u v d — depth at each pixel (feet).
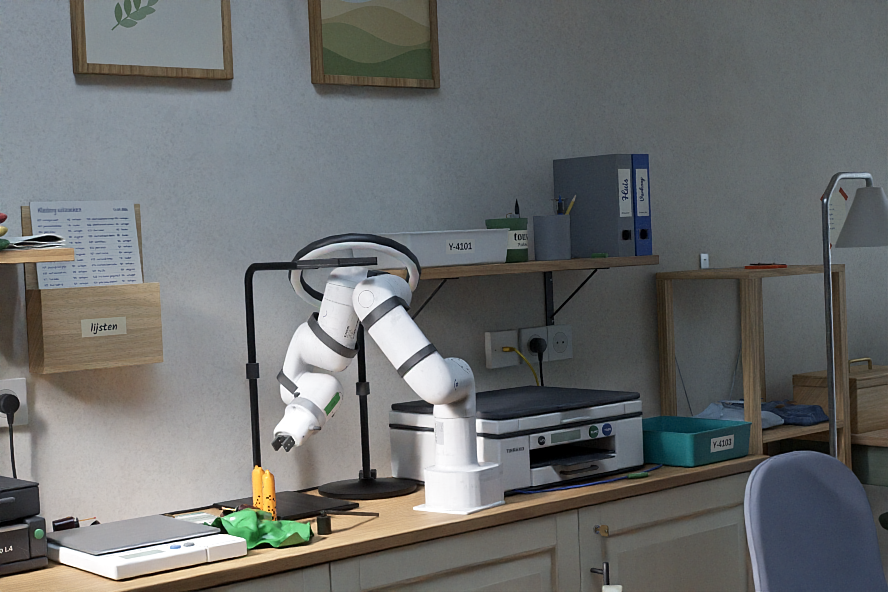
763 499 9.781
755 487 9.767
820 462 10.354
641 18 12.381
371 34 10.452
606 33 12.103
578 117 11.889
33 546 7.895
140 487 9.319
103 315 8.921
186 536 8.071
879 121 14.672
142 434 9.329
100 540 8.004
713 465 10.472
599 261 10.998
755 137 13.380
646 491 9.930
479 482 9.122
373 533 8.552
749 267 12.296
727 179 13.119
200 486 9.604
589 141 11.972
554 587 9.415
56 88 8.949
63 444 8.978
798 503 10.122
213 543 7.959
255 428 9.652
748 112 13.314
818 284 14.004
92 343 8.874
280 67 10.013
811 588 10.001
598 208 11.292
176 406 9.489
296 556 8.073
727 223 13.118
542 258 10.901
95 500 9.116
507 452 9.553
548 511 9.329
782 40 13.643
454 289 11.028
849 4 14.339
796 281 13.779
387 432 10.613
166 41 9.381
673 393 12.463
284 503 9.452
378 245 9.199
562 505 9.411
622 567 9.811
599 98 12.048
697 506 10.307
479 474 9.122
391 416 10.314
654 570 10.019
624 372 12.242
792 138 13.741
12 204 8.766
